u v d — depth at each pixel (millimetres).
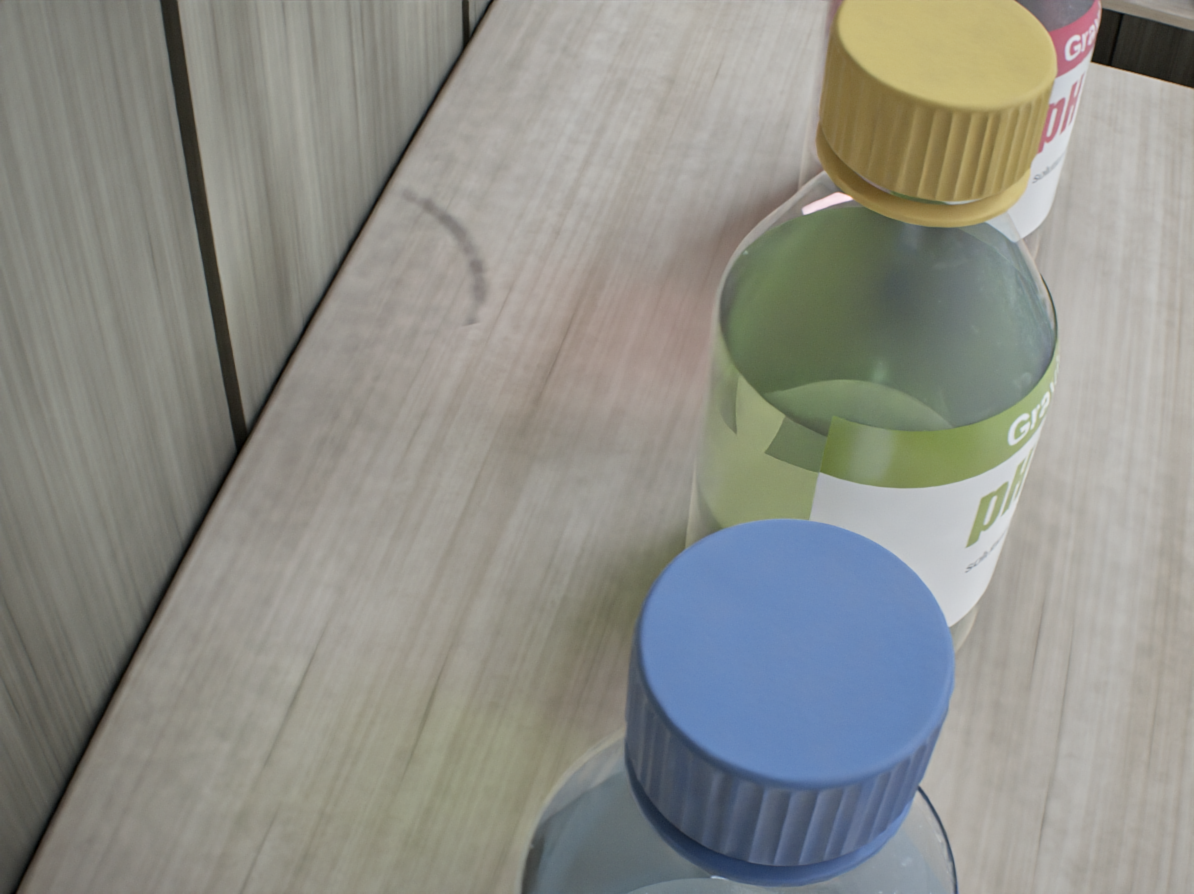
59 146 266
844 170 261
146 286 312
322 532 359
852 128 252
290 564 354
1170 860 315
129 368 313
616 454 375
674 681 178
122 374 311
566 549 358
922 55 246
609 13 475
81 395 296
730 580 186
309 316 404
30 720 304
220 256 343
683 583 186
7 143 249
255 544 357
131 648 344
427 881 310
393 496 366
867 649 181
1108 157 445
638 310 402
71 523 304
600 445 376
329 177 394
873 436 275
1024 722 334
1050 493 371
